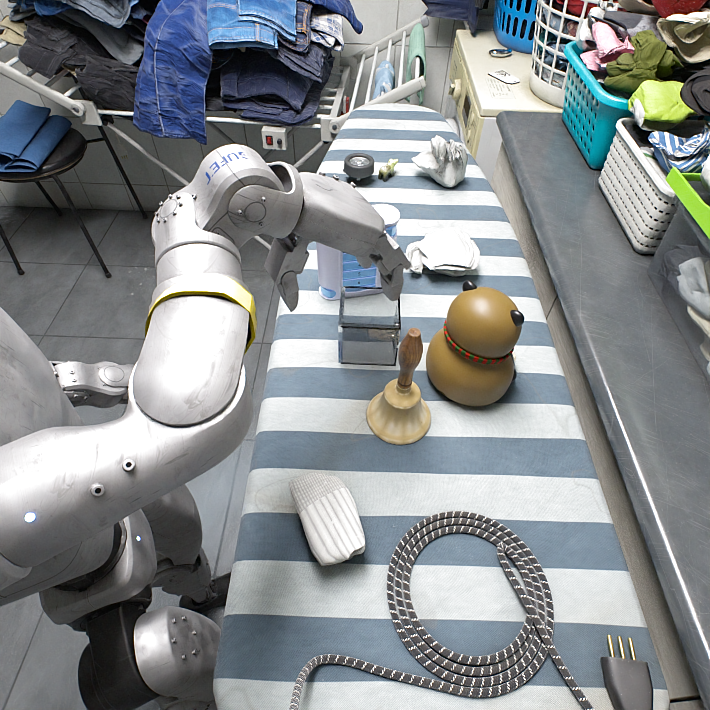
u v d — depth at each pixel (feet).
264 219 1.148
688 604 1.384
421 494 1.760
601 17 2.837
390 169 3.126
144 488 0.840
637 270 2.341
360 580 1.565
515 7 4.413
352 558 1.609
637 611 1.531
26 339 1.295
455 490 1.773
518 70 4.365
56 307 6.163
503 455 1.871
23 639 3.791
